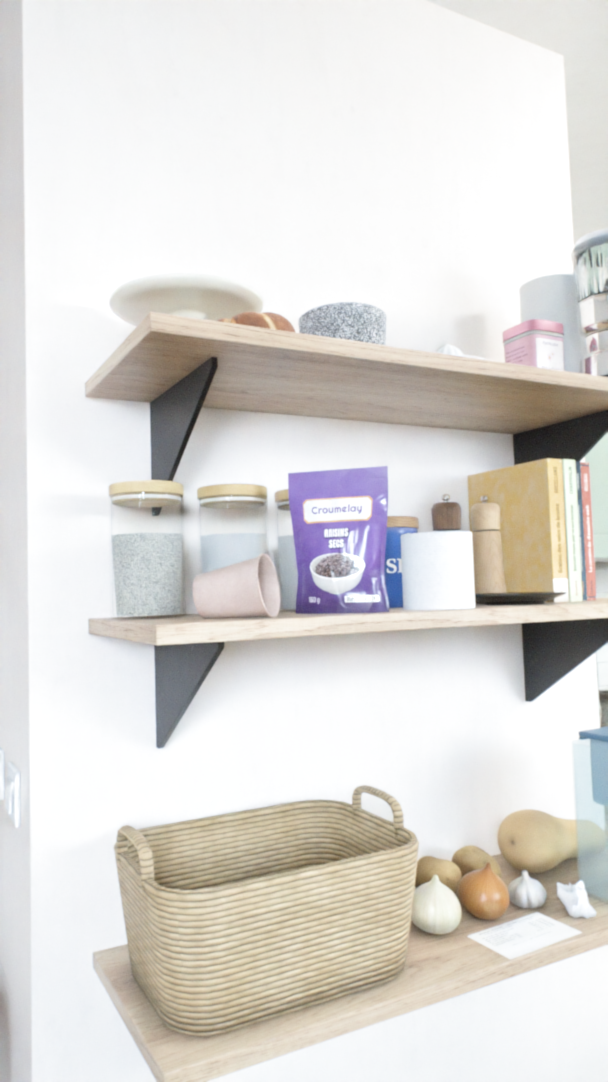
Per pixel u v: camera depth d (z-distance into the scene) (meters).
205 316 1.058
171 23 1.208
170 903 0.838
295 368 0.989
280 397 1.138
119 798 1.091
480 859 1.245
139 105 1.175
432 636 1.359
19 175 1.129
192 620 0.898
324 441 1.285
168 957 0.848
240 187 1.245
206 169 1.219
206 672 0.952
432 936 1.074
